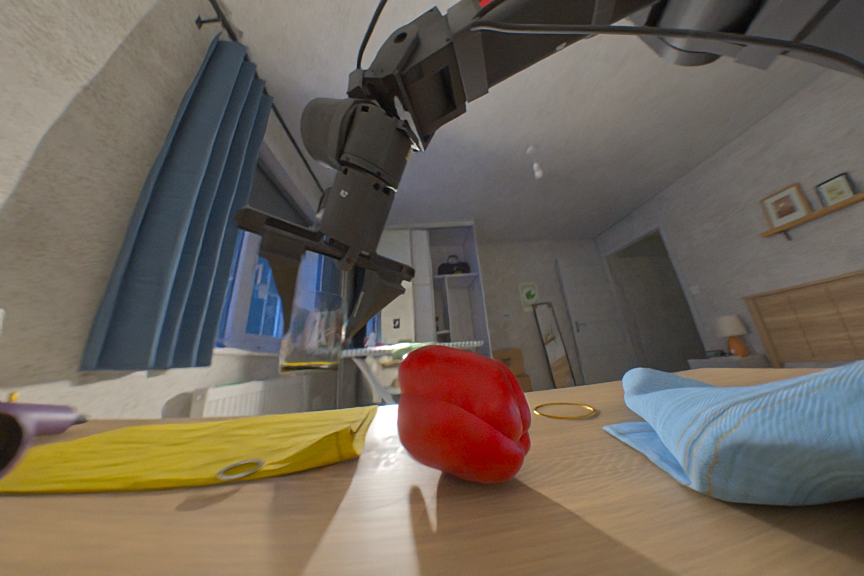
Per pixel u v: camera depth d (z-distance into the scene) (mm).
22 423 118
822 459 53
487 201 2583
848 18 97
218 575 69
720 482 76
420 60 164
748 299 1814
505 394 111
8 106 388
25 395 408
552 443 159
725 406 80
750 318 1840
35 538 75
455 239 3354
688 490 91
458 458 103
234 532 90
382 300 220
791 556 53
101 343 483
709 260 2143
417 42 168
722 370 323
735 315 1864
